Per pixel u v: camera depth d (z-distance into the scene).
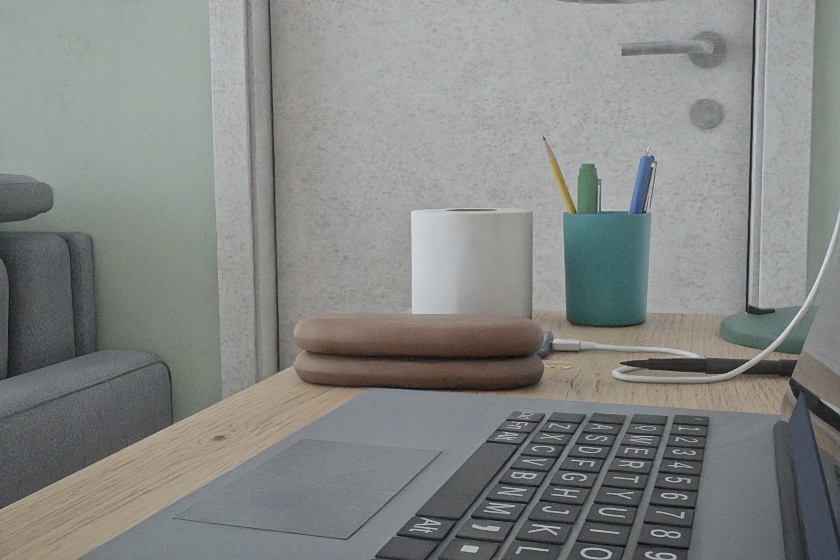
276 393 0.581
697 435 0.427
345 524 0.325
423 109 1.484
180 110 1.537
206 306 1.562
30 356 1.471
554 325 0.825
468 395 0.512
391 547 0.303
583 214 0.807
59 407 1.287
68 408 1.301
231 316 1.538
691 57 1.362
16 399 1.237
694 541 0.308
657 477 0.369
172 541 0.313
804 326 0.702
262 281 1.537
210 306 1.560
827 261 0.583
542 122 1.437
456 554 0.297
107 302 1.612
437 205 1.494
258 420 0.518
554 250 1.452
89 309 1.586
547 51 1.423
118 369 1.444
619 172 1.414
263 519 0.331
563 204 1.441
